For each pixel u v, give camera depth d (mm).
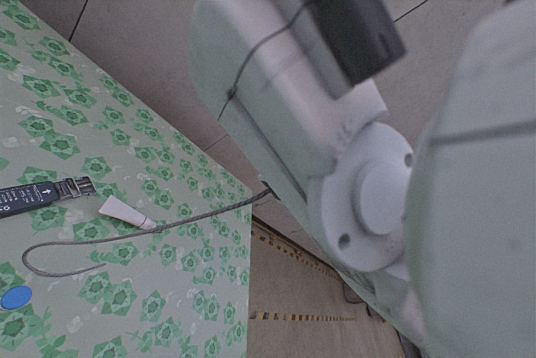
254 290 1685
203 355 418
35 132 327
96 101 452
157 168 528
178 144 641
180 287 443
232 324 522
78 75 437
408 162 78
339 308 3443
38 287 259
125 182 435
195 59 69
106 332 301
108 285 331
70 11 641
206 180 689
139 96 909
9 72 323
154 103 941
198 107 963
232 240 673
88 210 352
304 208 94
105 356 287
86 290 303
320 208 59
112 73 820
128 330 327
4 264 240
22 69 342
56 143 349
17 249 256
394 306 65
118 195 410
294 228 2142
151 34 712
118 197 409
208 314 474
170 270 440
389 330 7830
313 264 3232
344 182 62
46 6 624
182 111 980
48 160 328
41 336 241
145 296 373
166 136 608
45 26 409
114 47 741
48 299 262
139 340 334
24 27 370
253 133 78
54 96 375
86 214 346
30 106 334
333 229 61
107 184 400
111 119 468
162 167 545
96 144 413
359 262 66
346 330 3279
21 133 309
